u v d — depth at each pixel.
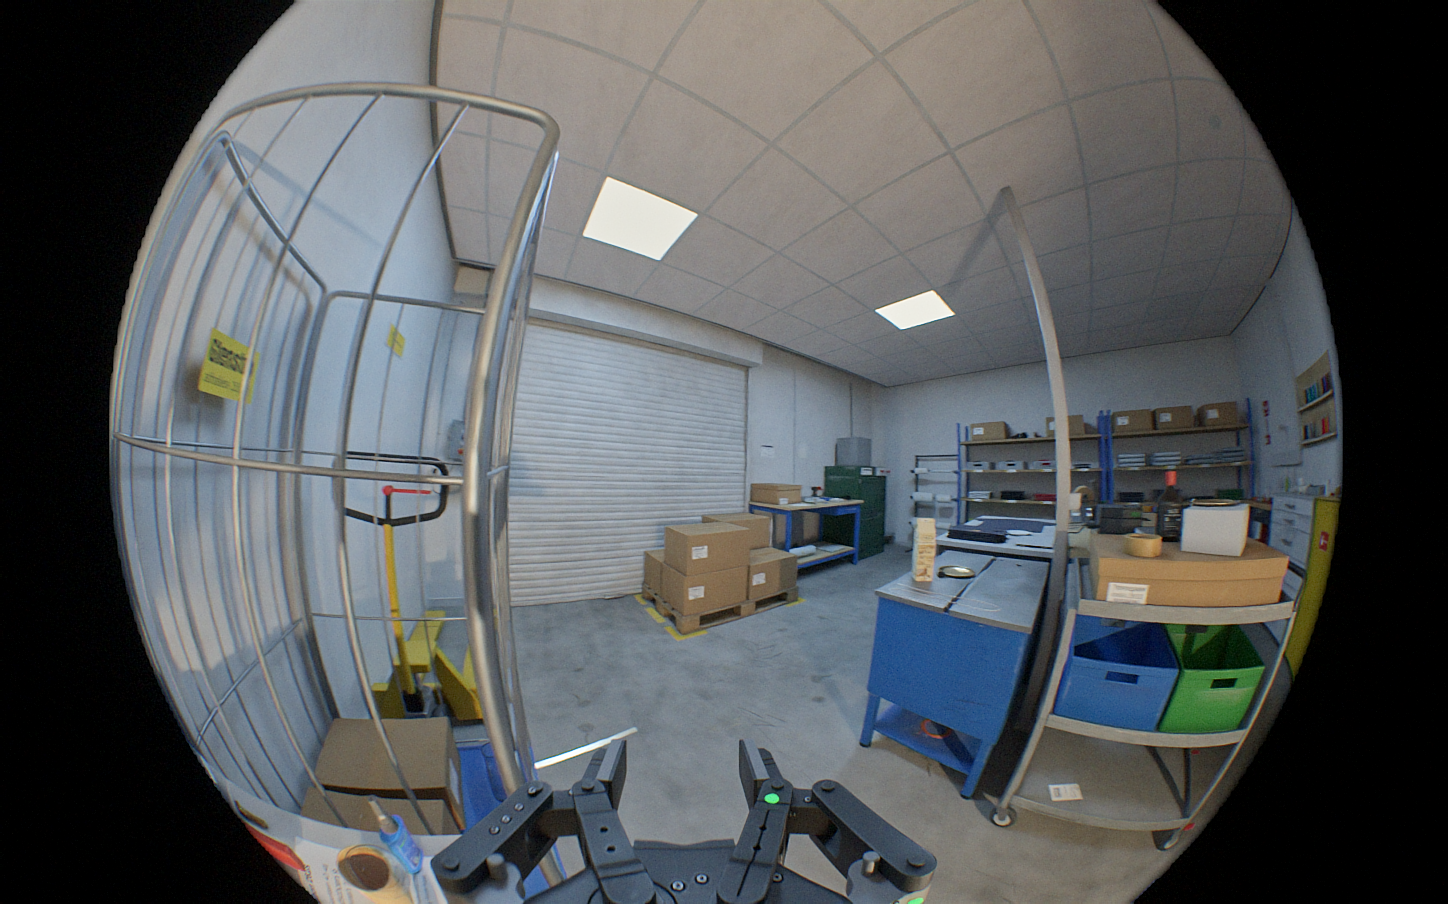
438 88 0.204
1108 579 0.510
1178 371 1.760
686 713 1.284
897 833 0.054
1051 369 1.033
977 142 0.921
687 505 3.200
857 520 3.873
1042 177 0.956
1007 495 3.235
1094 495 1.267
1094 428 2.672
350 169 0.461
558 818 0.066
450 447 2.011
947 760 0.764
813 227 1.720
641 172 1.335
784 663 1.747
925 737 0.912
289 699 0.284
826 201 1.497
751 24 0.622
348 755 0.325
